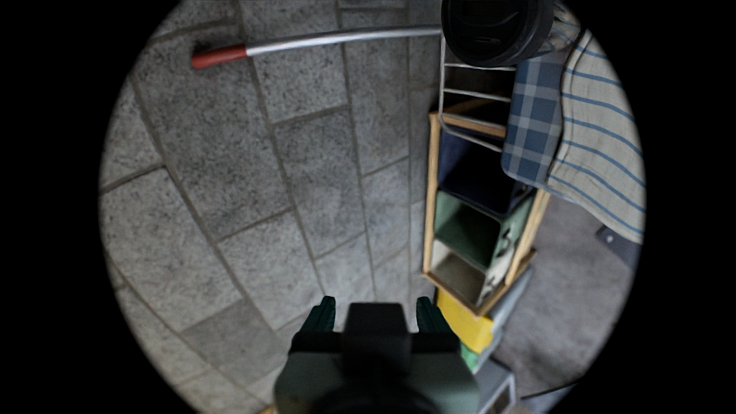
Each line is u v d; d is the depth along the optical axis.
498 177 0.955
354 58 0.595
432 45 0.723
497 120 0.830
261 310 0.747
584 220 1.033
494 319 1.141
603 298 1.050
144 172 0.422
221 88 0.451
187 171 0.472
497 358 1.981
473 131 0.736
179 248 0.520
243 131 0.512
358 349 0.102
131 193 0.417
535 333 1.524
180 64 0.389
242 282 0.664
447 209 1.085
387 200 0.899
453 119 0.755
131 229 0.438
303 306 0.859
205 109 0.449
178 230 0.504
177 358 0.616
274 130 0.552
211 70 0.427
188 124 0.440
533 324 1.514
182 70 0.396
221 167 0.513
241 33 0.430
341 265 0.891
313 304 0.887
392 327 0.109
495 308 1.159
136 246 0.456
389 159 0.817
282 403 0.094
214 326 0.661
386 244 1.011
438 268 1.267
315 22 0.503
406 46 0.671
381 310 0.126
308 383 0.098
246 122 0.508
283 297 0.782
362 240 0.906
